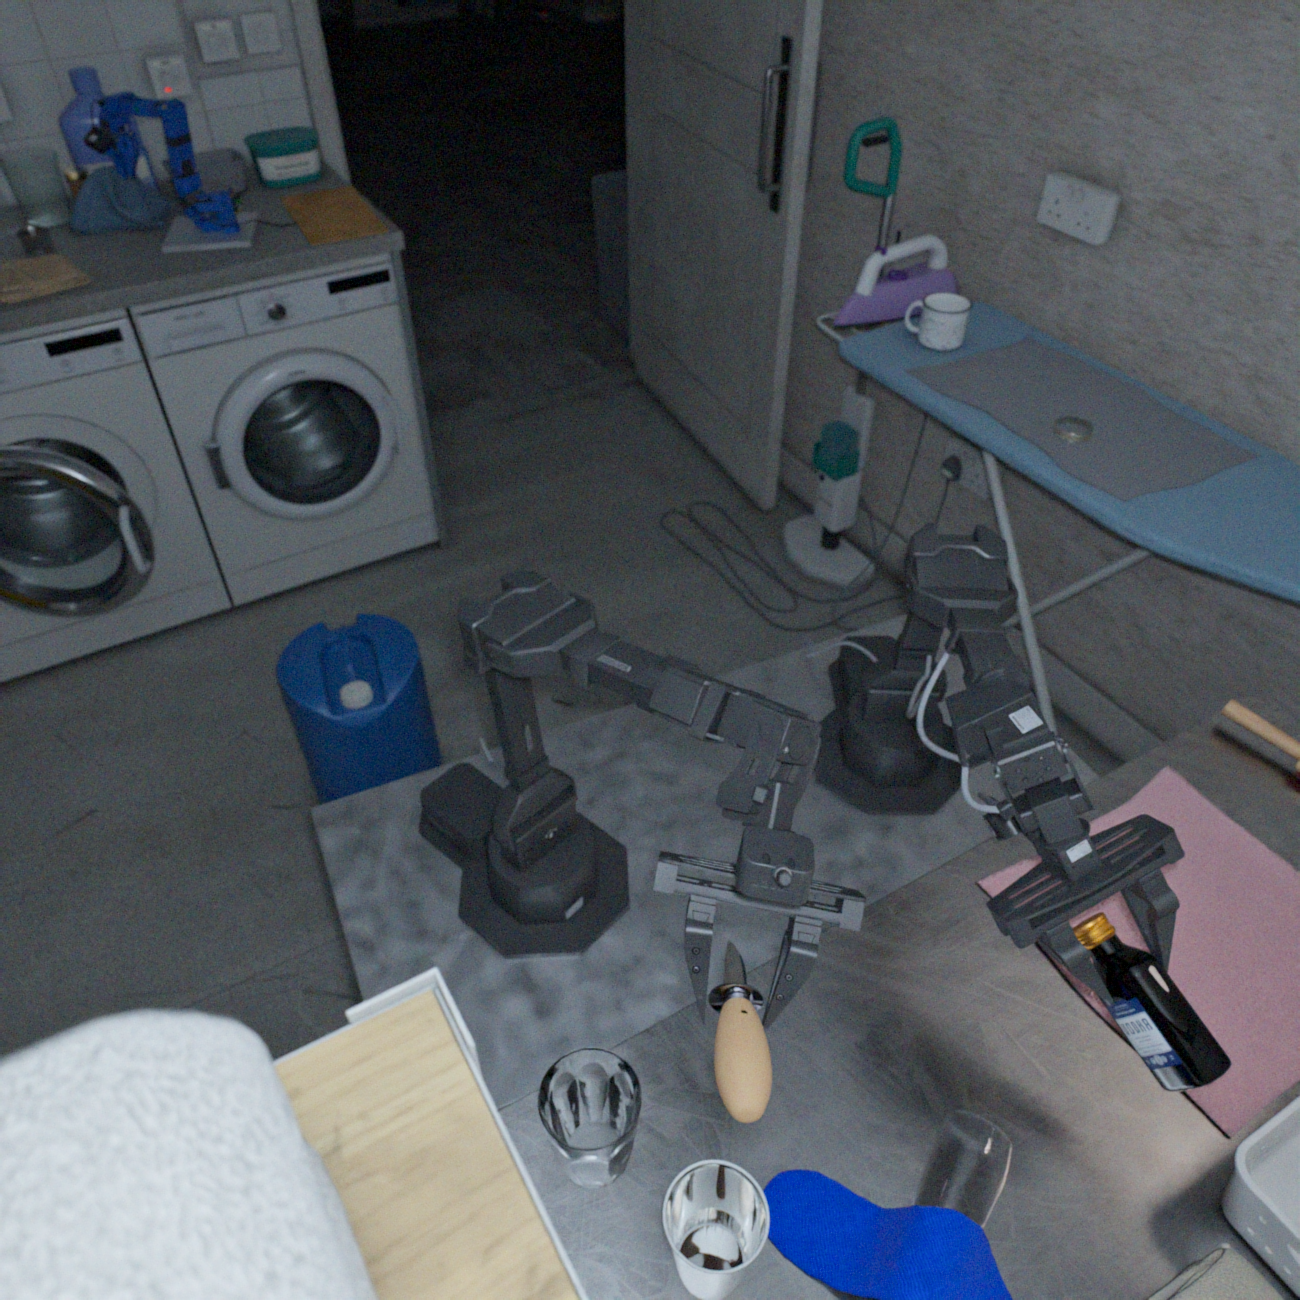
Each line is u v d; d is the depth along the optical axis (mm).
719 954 1202
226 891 2129
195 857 2192
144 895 2123
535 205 5016
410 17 7842
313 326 2439
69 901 2113
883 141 2200
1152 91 1791
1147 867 803
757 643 2681
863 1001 990
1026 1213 851
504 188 5193
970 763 859
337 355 2501
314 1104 381
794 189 2481
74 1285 213
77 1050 256
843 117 2459
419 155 5577
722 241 2859
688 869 1289
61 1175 230
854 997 993
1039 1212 852
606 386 3689
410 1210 354
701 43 2663
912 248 2052
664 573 2897
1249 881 1084
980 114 2117
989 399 1838
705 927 737
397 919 1238
